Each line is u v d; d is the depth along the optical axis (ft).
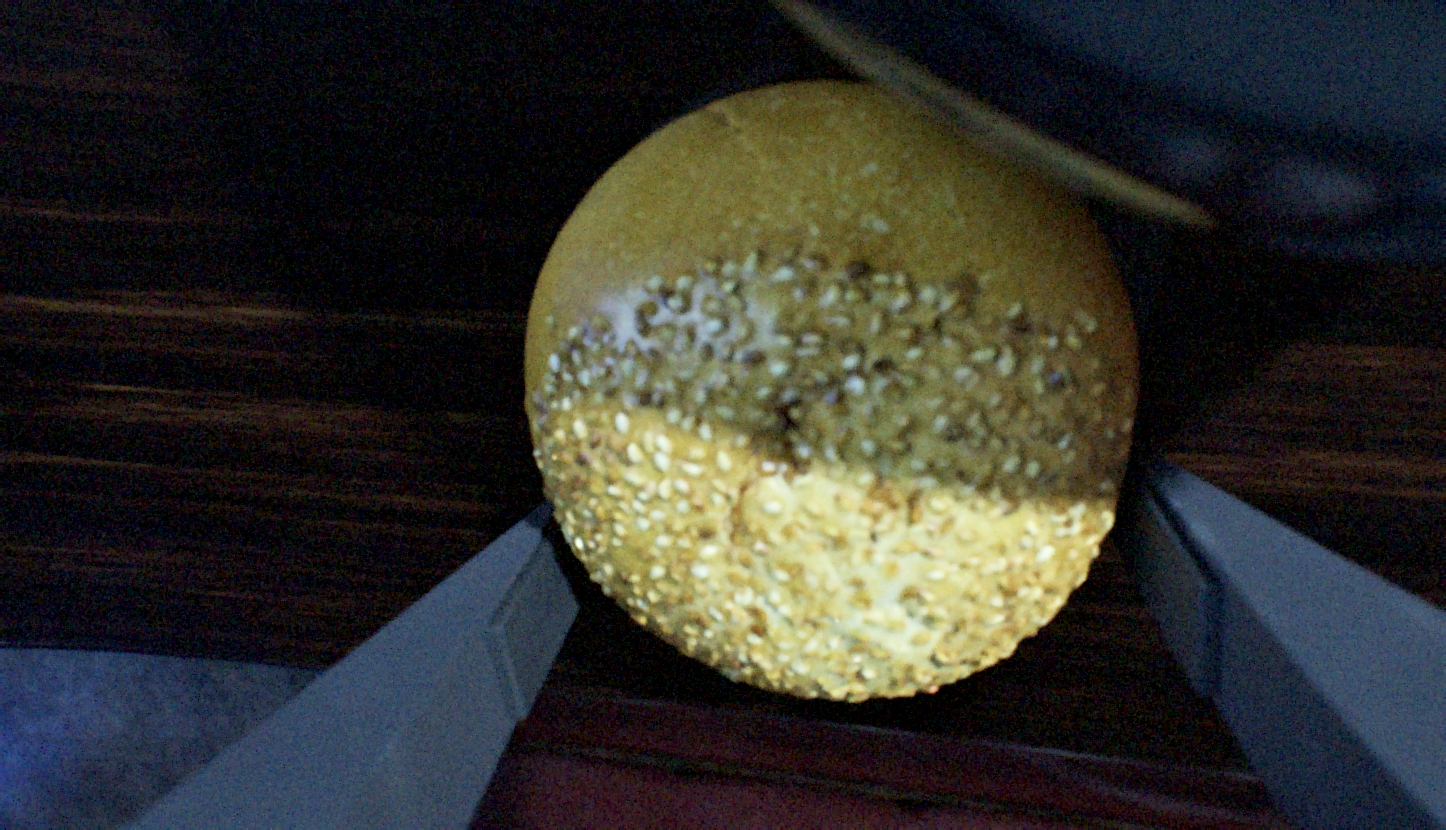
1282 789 0.248
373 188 0.380
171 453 0.473
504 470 0.442
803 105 0.281
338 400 0.438
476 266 0.390
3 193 0.412
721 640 0.322
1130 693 0.444
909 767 1.897
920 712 0.474
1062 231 0.278
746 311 0.264
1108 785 1.818
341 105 0.365
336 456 0.456
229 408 0.452
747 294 0.265
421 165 0.371
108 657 4.572
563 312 0.302
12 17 0.372
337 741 0.258
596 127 0.351
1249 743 0.266
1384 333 0.341
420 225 0.385
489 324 0.403
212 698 4.613
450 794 0.283
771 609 0.303
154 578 0.522
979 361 0.262
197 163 0.388
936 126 0.277
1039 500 0.280
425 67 0.351
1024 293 0.266
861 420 0.266
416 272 0.396
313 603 0.511
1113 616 0.424
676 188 0.280
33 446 0.485
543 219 0.374
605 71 0.340
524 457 0.437
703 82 0.336
